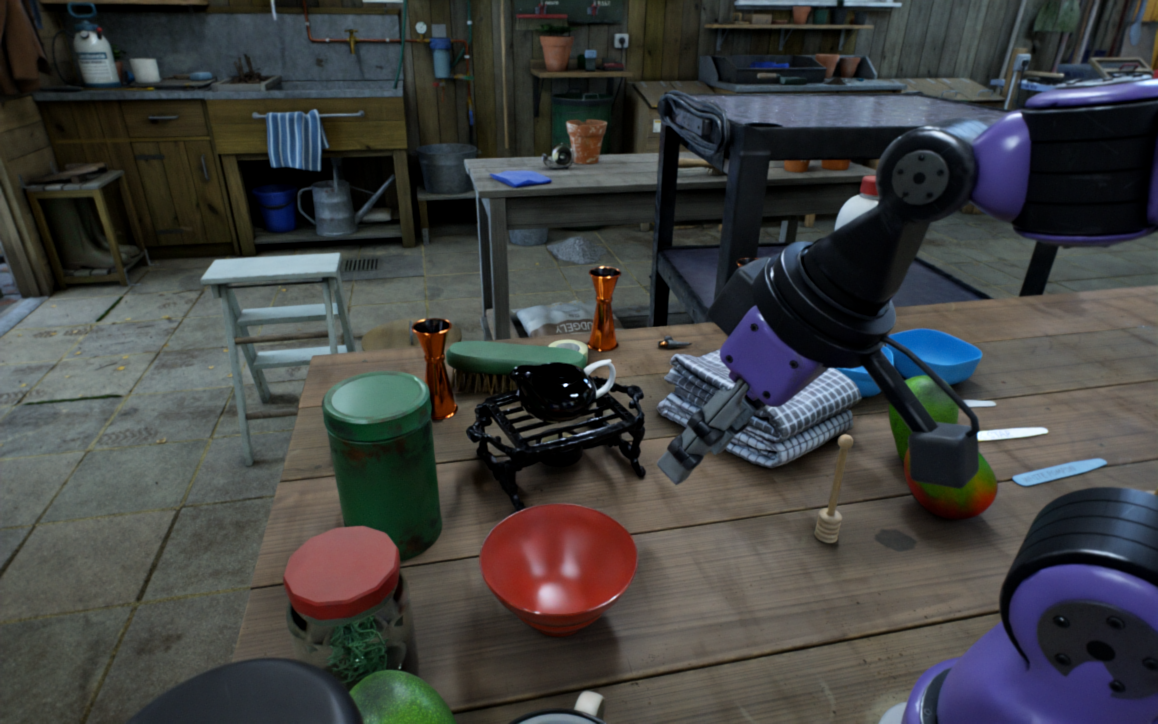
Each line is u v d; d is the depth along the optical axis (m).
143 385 2.522
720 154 1.433
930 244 4.155
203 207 3.685
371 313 3.138
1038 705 0.297
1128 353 0.992
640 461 0.743
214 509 1.901
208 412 2.359
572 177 2.012
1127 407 0.855
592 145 2.157
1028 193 0.255
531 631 0.538
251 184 4.082
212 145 3.563
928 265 1.721
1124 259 3.927
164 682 1.413
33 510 1.892
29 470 2.054
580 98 4.302
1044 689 0.294
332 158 4.044
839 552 0.620
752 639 0.533
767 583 0.585
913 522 0.657
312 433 0.787
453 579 0.587
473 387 0.887
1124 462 0.750
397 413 0.548
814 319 0.317
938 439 0.313
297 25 3.845
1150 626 0.259
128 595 1.620
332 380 0.900
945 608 0.562
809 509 0.677
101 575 1.676
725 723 0.470
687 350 0.989
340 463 0.567
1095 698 0.279
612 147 4.542
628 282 3.524
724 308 0.367
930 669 0.392
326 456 0.746
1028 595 0.288
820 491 0.699
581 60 4.155
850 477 0.721
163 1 3.527
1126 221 0.238
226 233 3.768
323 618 0.422
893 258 0.296
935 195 0.271
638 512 0.667
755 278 0.350
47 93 3.286
